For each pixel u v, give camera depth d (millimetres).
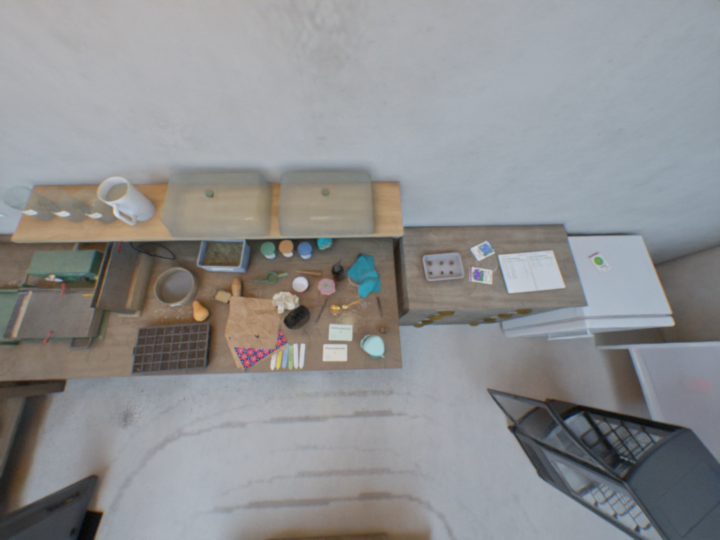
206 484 1866
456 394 2079
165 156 914
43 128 792
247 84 682
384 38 591
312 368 1321
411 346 2184
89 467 1883
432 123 814
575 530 1828
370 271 1449
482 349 2189
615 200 1270
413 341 2197
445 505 1857
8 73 640
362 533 1799
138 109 741
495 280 1378
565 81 698
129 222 919
